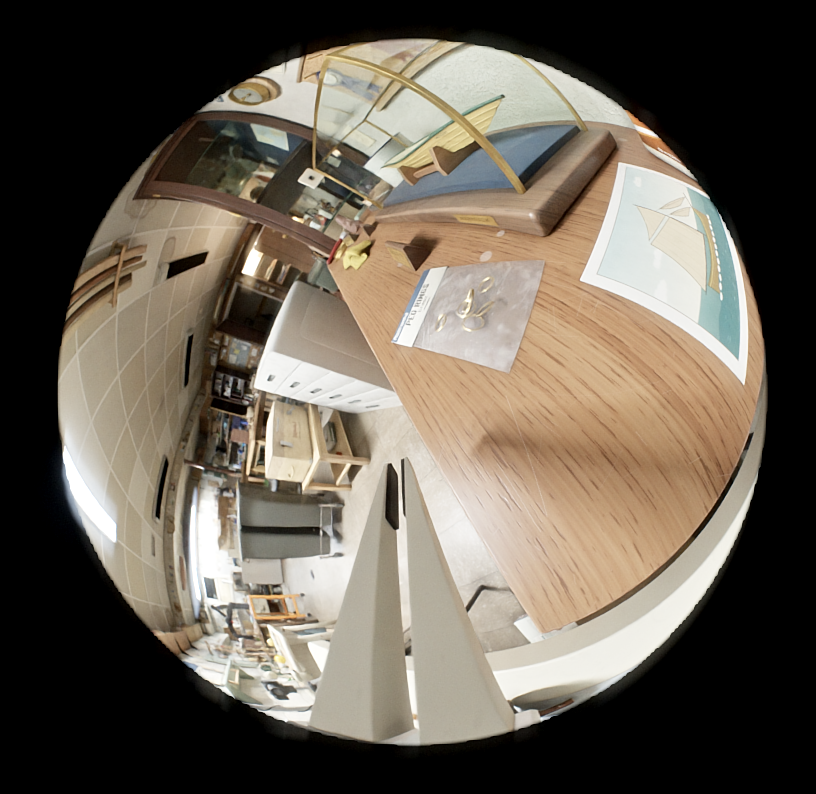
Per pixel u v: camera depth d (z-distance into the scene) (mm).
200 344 3211
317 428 1503
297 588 2202
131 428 935
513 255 111
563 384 78
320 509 1521
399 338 174
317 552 1378
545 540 64
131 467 855
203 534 2866
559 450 73
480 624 600
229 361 4178
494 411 100
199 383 3902
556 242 89
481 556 764
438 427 123
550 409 80
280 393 1392
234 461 4852
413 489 73
